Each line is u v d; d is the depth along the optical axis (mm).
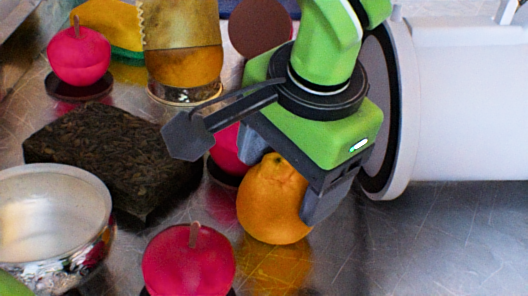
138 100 784
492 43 602
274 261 590
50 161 655
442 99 579
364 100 504
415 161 597
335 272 584
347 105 481
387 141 597
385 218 643
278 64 497
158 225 619
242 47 841
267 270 581
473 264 601
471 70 587
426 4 1040
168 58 749
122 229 612
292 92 481
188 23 744
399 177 585
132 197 618
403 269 591
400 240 620
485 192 682
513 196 680
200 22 749
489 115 584
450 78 582
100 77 791
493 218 651
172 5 746
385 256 602
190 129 457
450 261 602
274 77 489
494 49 599
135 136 686
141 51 858
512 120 587
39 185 601
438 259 603
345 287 571
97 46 769
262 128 533
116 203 632
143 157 658
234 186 662
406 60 566
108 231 540
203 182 671
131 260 583
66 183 600
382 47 596
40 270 502
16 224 597
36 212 603
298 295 561
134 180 630
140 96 792
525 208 666
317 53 461
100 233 532
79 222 601
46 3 859
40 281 503
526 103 586
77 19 759
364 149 520
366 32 641
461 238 627
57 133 682
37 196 604
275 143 528
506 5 594
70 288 519
